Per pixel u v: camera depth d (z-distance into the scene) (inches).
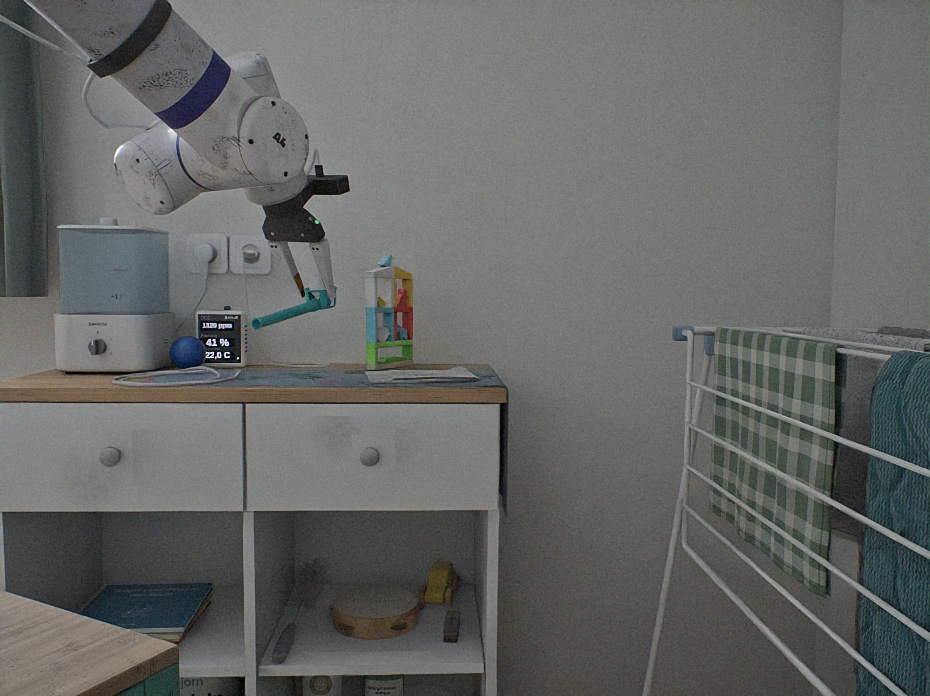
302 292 51.45
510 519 65.71
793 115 64.30
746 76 63.87
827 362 33.83
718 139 64.15
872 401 28.75
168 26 32.19
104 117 61.62
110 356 53.97
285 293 63.37
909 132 54.92
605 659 67.07
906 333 45.09
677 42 63.38
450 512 64.93
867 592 28.25
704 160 64.22
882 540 28.18
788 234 65.04
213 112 34.27
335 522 64.52
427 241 63.61
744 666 67.74
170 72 32.65
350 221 63.18
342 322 63.77
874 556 28.68
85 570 60.70
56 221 62.04
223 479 48.57
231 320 58.71
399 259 63.61
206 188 39.44
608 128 63.64
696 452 66.07
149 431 48.12
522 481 65.52
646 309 64.93
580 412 65.31
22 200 57.57
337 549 64.70
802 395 36.05
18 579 50.76
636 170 64.01
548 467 65.54
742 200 64.63
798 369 36.42
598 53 63.14
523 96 63.11
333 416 48.61
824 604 66.41
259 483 48.70
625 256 64.50
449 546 65.15
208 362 58.74
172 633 53.18
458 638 55.06
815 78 64.16
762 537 40.18
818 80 64.18
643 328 65.04
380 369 58.82
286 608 59.84
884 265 57.91
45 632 29.12
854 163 62.11
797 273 65.33
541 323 64.58
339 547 64.70
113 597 57.94
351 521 64.58
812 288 65.49
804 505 35.75
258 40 61.75
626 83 63.43
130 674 26.44
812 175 64.76
